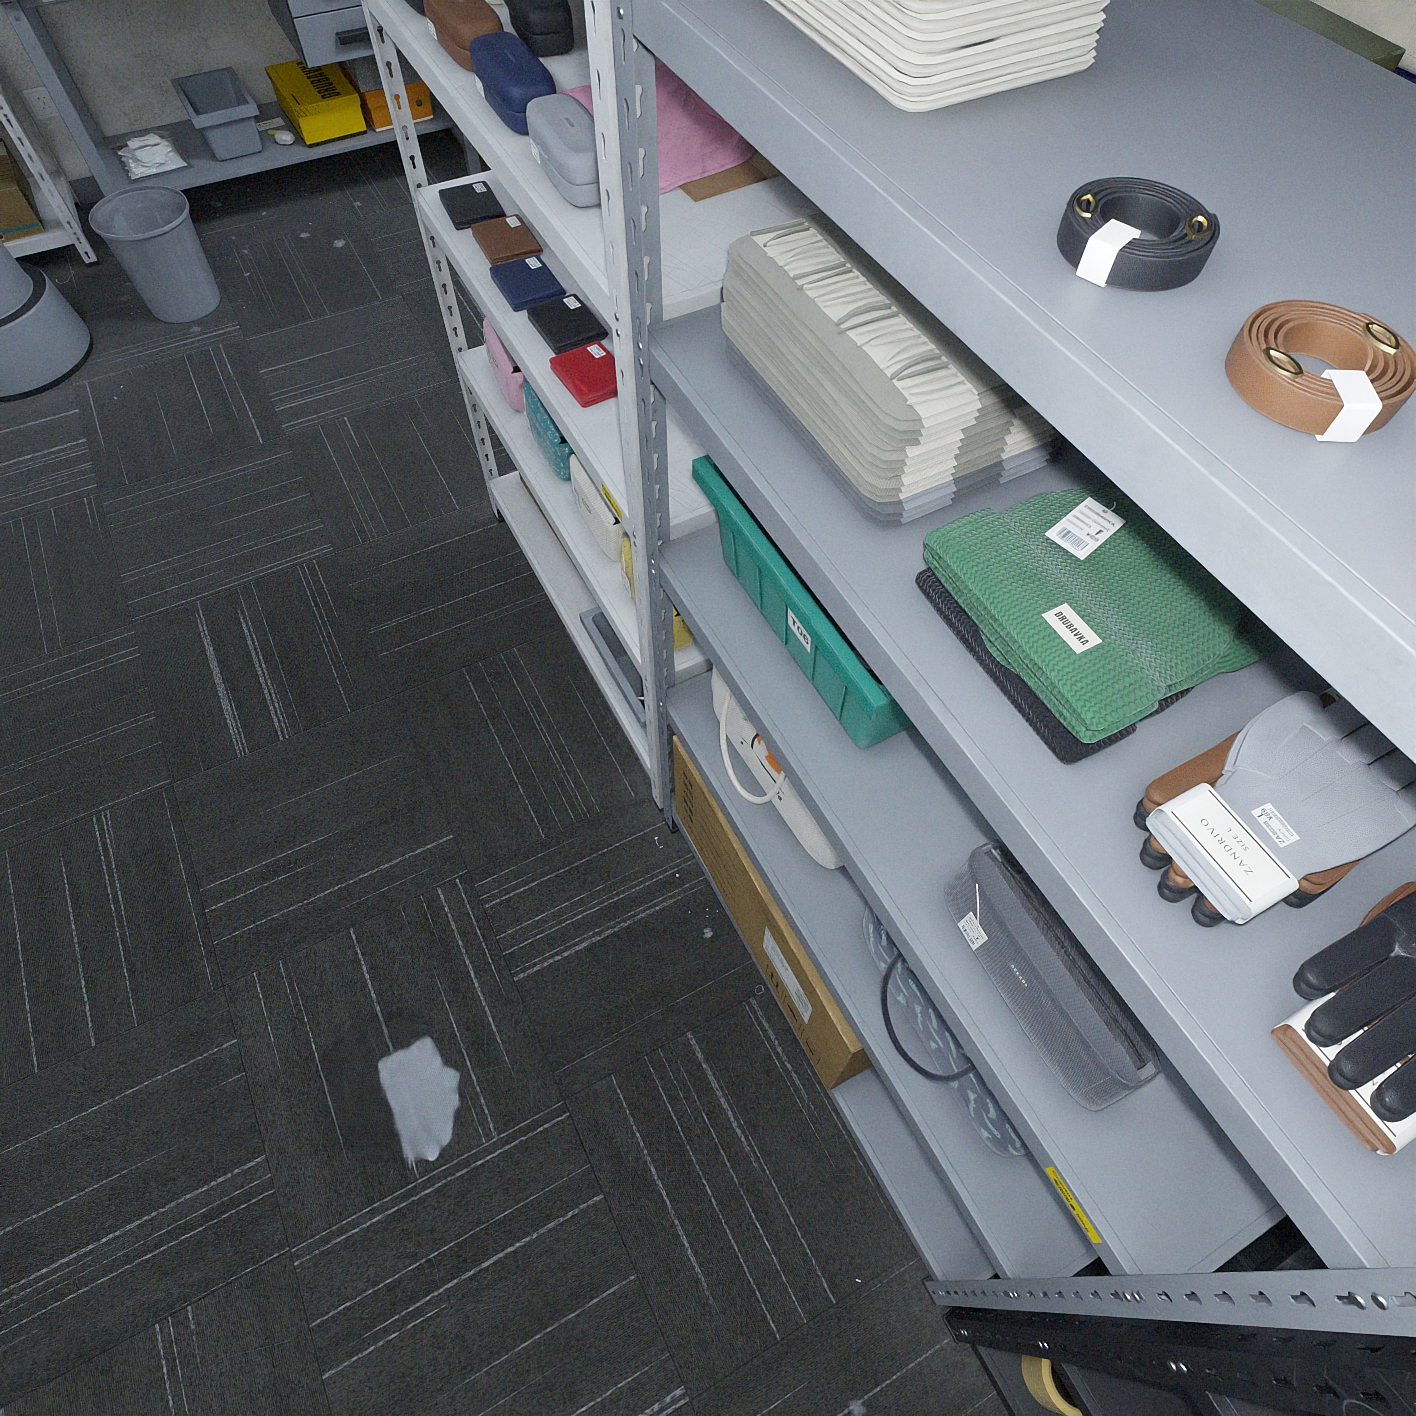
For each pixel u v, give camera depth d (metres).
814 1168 1.619
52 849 1.919
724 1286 1.522
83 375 2.730
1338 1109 0.561
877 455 0.747
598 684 2.059
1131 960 0.612
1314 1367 0.603
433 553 2.377
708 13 0.647
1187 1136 0.866
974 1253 1.450
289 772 2.026
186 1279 1.515
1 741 2.056
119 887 1.877
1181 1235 0.822
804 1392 1.448
